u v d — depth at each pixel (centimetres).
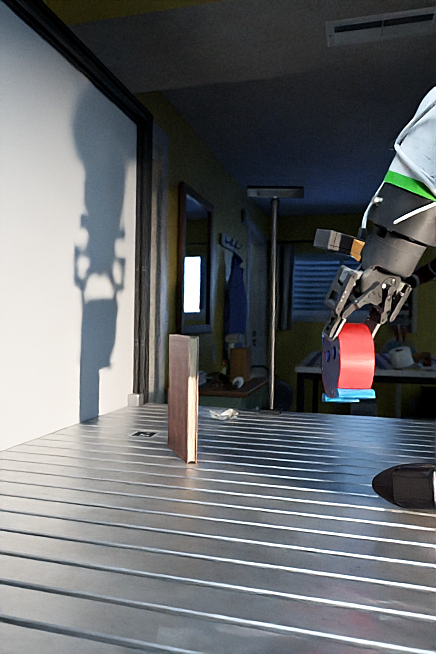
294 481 86.8
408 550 61.0
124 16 158.2
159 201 260.4
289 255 544.7
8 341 104.9
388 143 330.2
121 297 155.4
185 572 54.8
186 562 57.1
